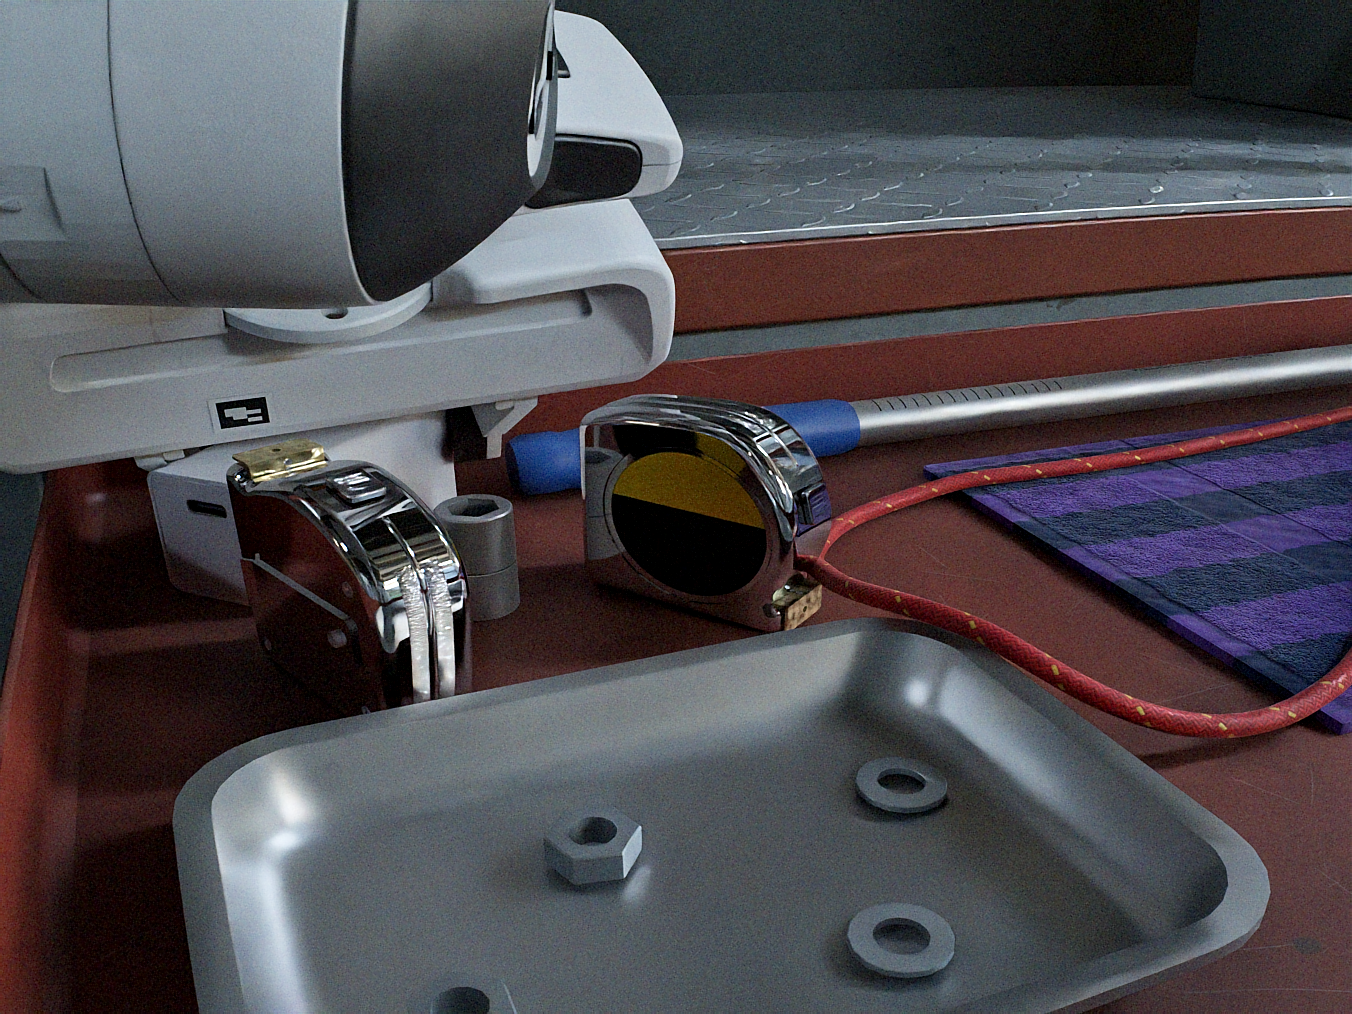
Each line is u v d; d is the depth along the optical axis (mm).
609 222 349
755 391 525
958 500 447
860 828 268
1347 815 271
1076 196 629
